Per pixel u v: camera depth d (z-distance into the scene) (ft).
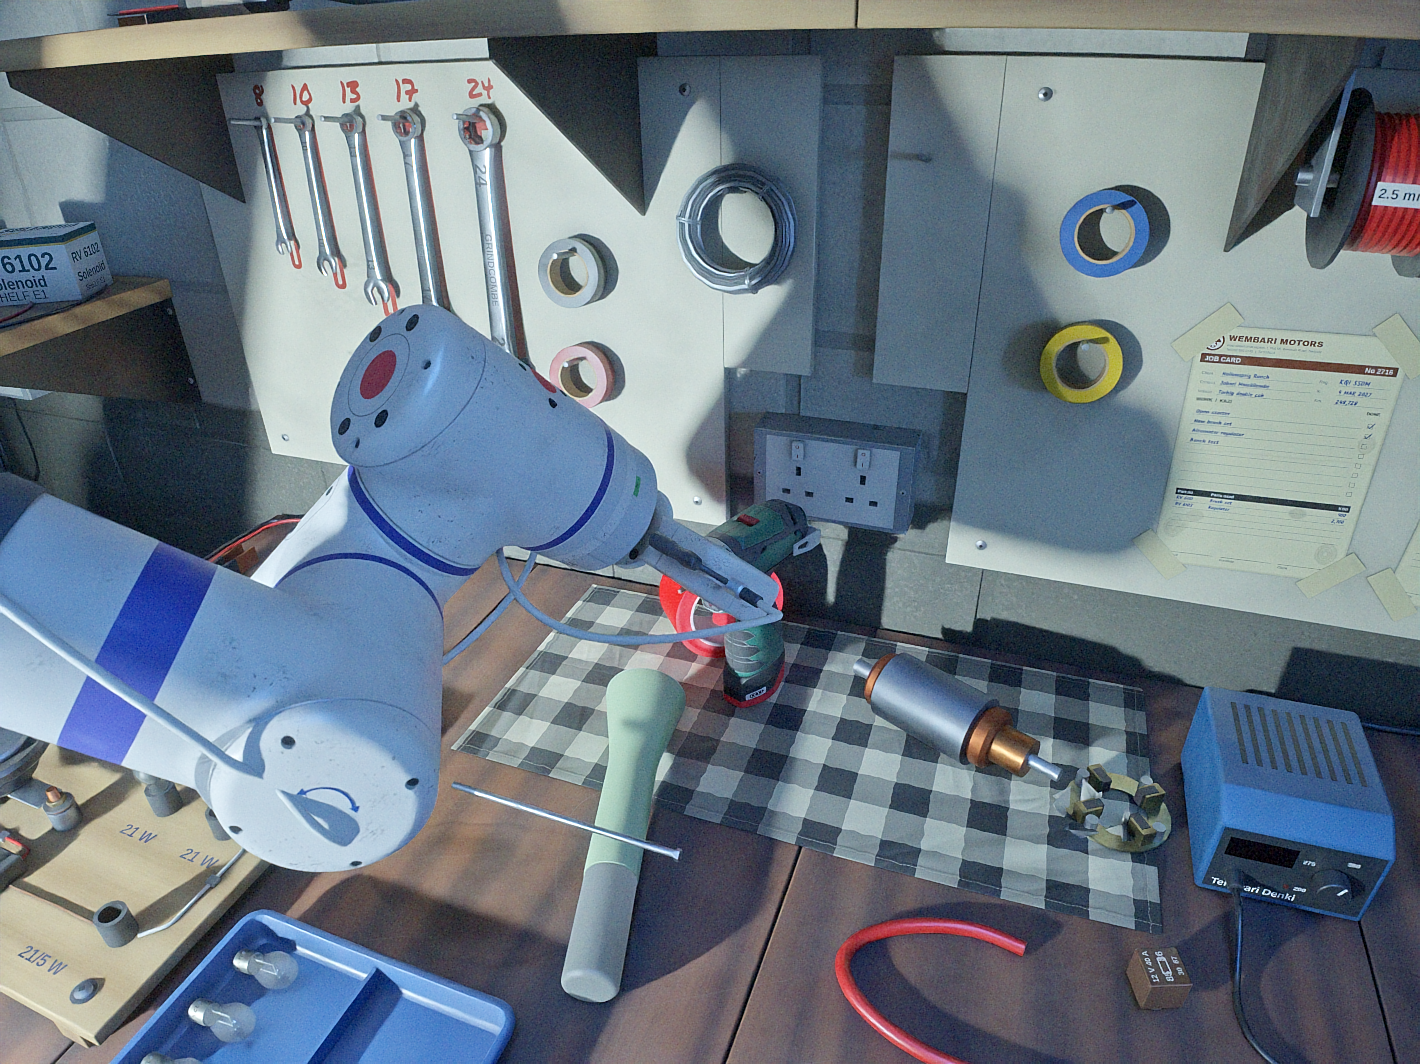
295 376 3.318
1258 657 2.594
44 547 1.120
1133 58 1.948
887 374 2.516
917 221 2.287
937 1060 1.703
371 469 1.527
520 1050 1.769
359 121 2.676
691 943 1.981
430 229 2.804
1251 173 1.873
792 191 2.360
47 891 1.995
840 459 2.609
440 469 1.542
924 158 2.080
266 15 1.765
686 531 1.966
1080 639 2.775
